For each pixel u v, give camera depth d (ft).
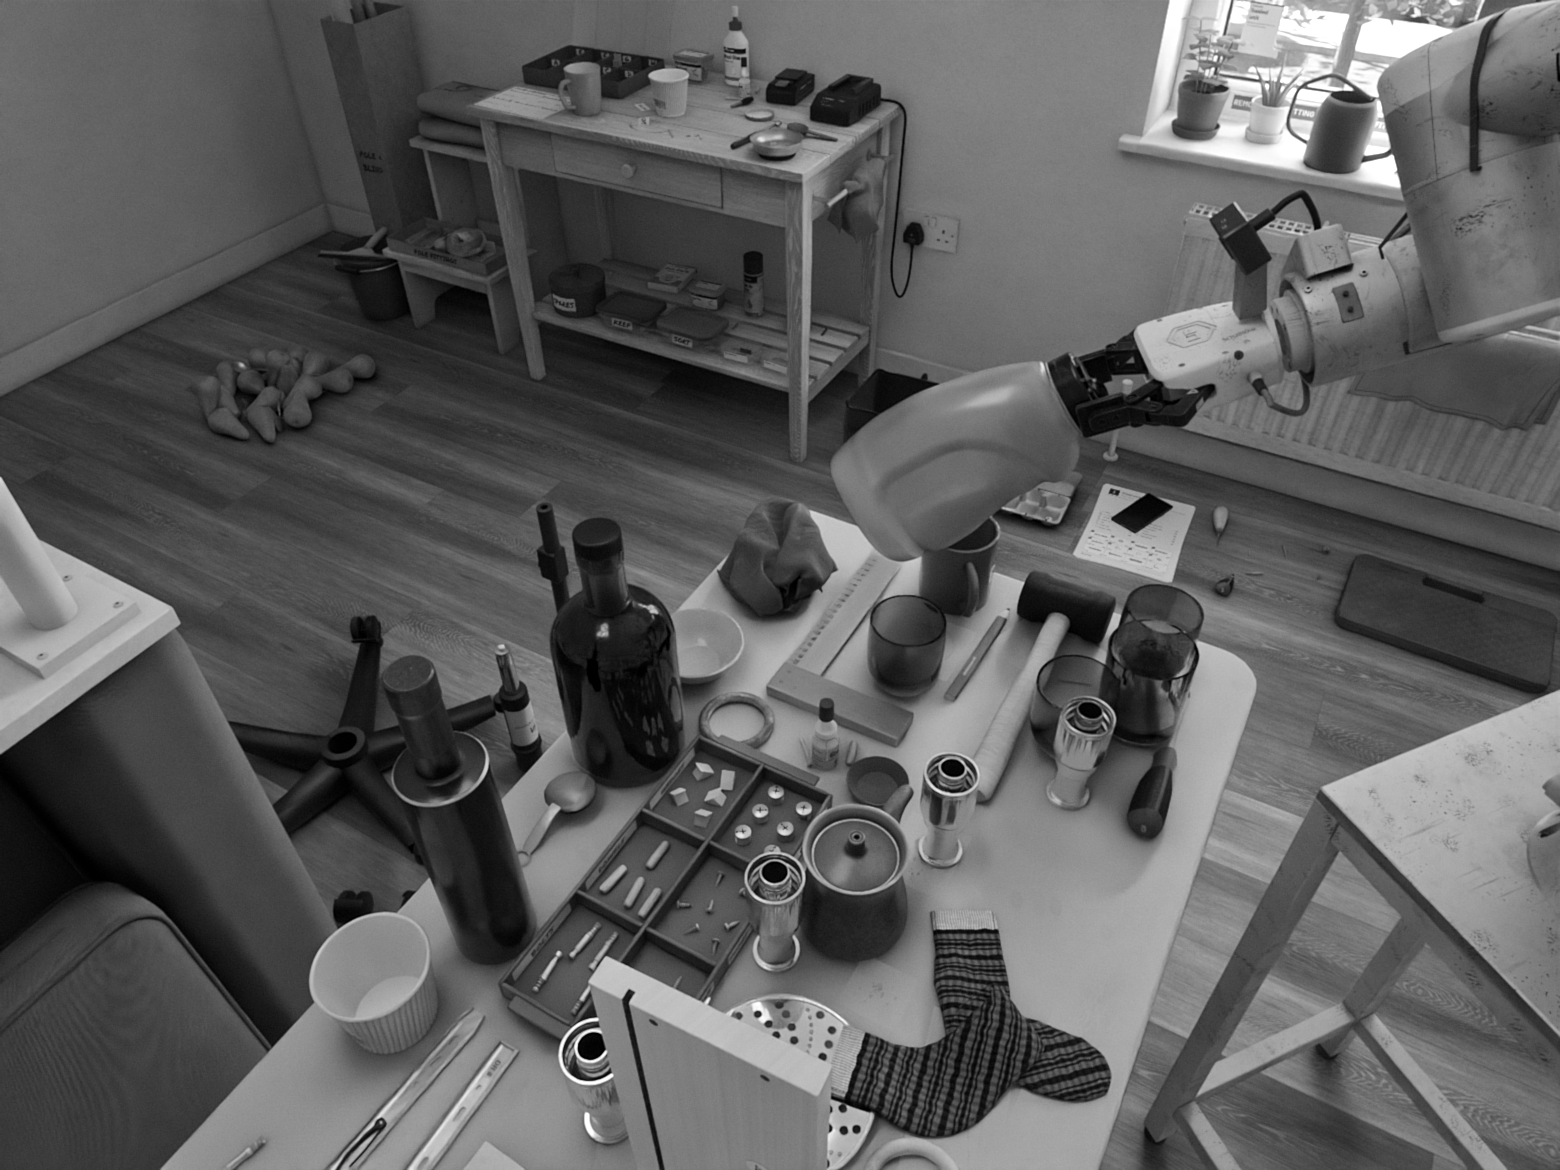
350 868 6.047
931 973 2.940
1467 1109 4.989
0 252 9.472
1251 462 8.475
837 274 9.425
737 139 7.647
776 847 3.186
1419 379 6.780
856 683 3.742
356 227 12.177
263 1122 2.663
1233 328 2.959
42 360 10.044
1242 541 8.074
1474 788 3.245
